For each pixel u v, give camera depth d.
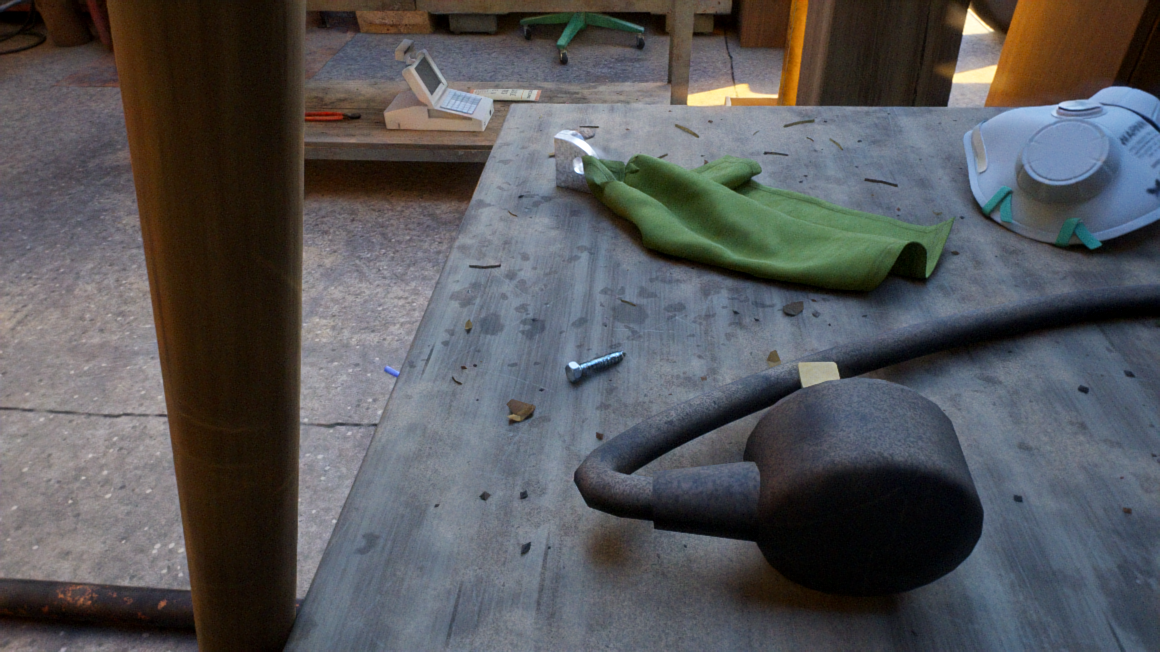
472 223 0.436
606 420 0.308
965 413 0.306
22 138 2.992
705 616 0.239
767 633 0.234
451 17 3.879
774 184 0.464
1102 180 0.384
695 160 0.493
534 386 0.325
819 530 0.214
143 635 1.315
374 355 1.893
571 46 3.735
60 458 1.646
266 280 0.148
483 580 0.251
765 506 0.221
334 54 3.710
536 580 0.250
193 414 0.165
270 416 0.172
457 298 0.378
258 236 0.140
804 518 0.213
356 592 0.249
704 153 0.501
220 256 0.139
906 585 0.226
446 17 4.169
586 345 0.346
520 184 0.473
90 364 1.893
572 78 3.388
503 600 0.245
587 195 0.459
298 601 1.292
